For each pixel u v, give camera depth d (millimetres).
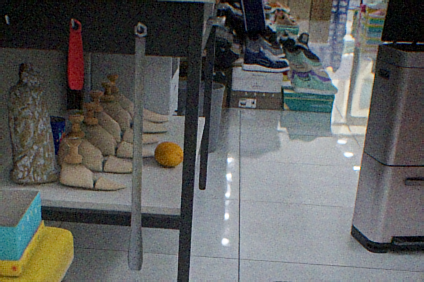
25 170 1932
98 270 2175
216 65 4625
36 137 1906
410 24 2299
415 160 2278
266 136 3853
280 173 3218
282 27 7403
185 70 4430
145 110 2699
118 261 2244
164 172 2113
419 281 2203
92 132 2218
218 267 2235
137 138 1680
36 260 1464
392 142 2248
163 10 1621
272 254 2350
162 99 2879
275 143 3720
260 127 4044
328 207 2813
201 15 1614
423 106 2209
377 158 2321
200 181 2934
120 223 1829
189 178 1765
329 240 2487
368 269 2271
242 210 2737
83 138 2069
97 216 1827
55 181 1982
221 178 3108
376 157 2328
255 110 4473
